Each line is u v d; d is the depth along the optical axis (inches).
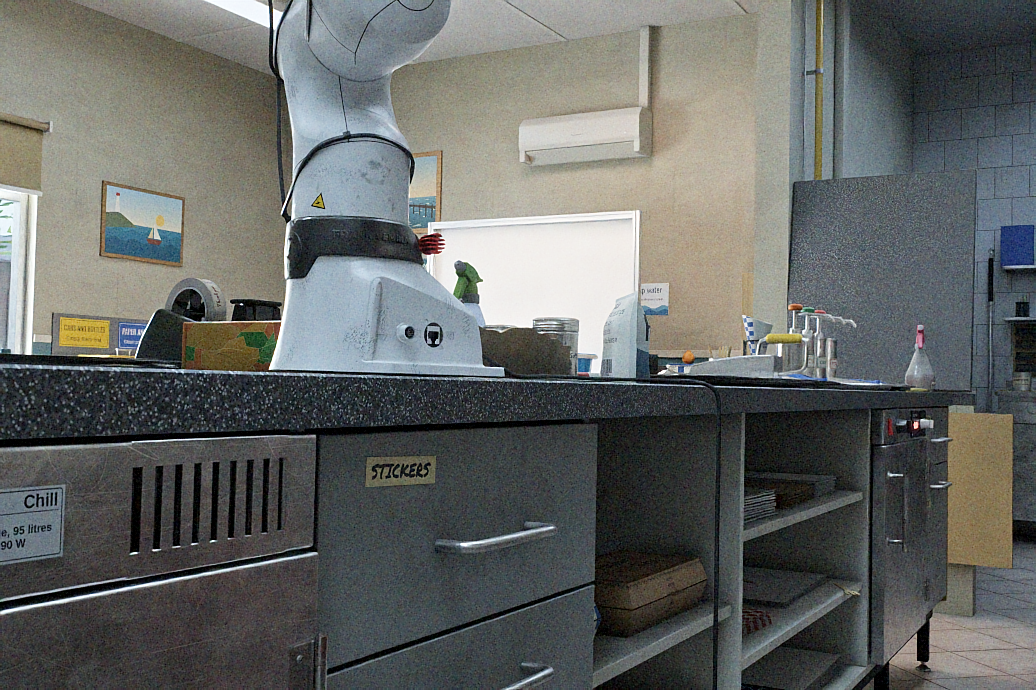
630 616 58.84
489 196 293.56
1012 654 146.67
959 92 284.92
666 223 268.33
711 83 264.24
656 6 257.37
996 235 279.04
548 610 45.38
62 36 260.40
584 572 48.31
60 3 259.92
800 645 104.24
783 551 105.43
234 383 29.00
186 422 27.54
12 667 23.08
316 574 31.58
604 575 61.73
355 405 33.47
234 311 59.85
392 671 35.92
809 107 199.65
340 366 38.28
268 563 29.87
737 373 107.19
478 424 52.43
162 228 286.08
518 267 254.94
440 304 40.82
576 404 46.57
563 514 46.56
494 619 41.61
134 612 25.87
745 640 76.72
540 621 44.78
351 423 33.30
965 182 175.93
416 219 304.16
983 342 279.42
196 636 27.57
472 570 40.22
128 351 276.60
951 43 279.70
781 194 188.45
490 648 41.34
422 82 305.96
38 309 254.75
